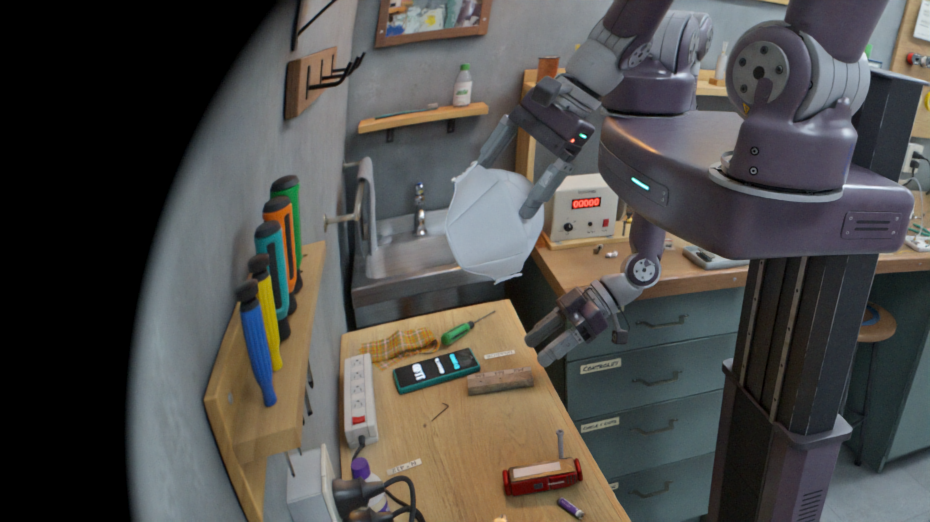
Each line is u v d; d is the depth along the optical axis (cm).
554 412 97.4
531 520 78.4
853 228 63.3
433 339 103.2
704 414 168.6
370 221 107.0
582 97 61.0
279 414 27.2
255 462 28.4
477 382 96.4
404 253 136.3
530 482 80.6
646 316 139.7
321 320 75.4
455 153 138.1
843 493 229.8
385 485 48.4
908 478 244.5
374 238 113.2
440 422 88.8
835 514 220.0
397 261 135.9
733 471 113.3
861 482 236.8
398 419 86.7
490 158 65.0
